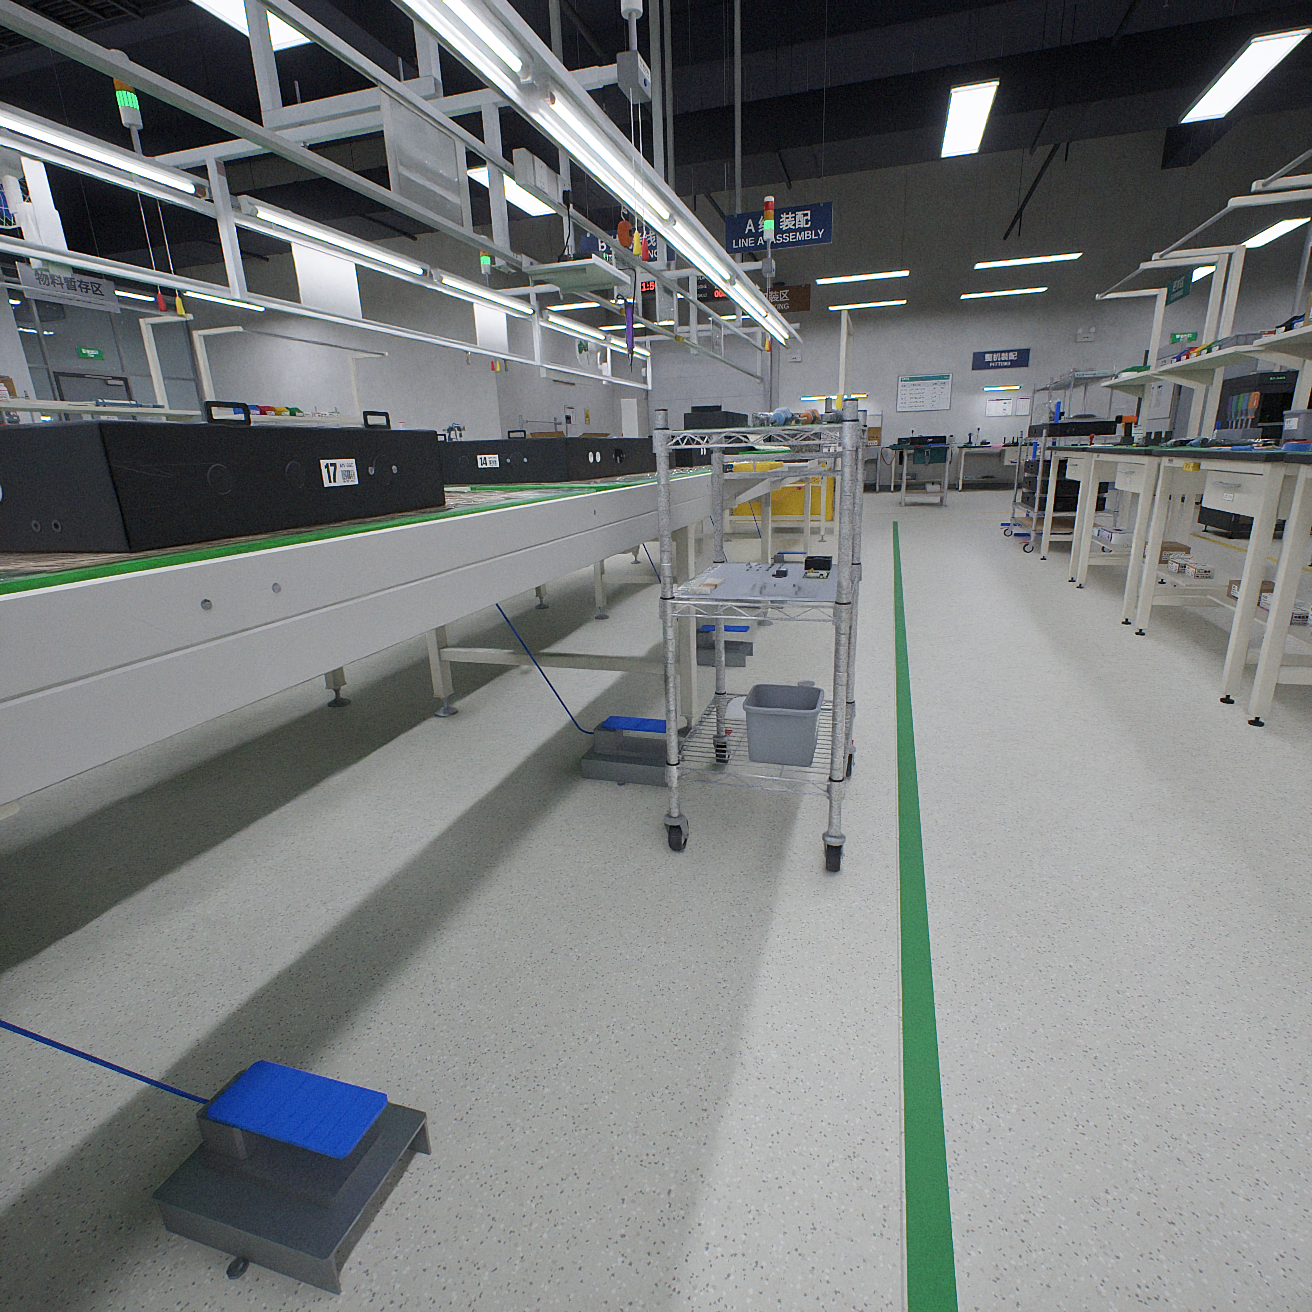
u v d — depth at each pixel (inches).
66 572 19.18
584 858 62.07
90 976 49.74
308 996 47.16
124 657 19.82
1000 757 78.84
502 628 145.61
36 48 276.87
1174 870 57.43
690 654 84.20
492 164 87.65
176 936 53.65
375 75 66.53
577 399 496.29
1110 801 68.57
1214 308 148.93
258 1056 42.53
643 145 282.08
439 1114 38.36
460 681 112.20
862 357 499.43
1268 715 83.97
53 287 271.14
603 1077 40.27
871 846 62.36
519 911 55.17
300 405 434.87
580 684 108.70
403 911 55.67
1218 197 420.11
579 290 104.25
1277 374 213.25
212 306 433.15
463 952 50.83
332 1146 30.69
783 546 249.66
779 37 293.41
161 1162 36.25
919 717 91.05
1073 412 472.00
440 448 66.29
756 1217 32.68
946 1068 40.08
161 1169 35.89
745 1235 31.95
